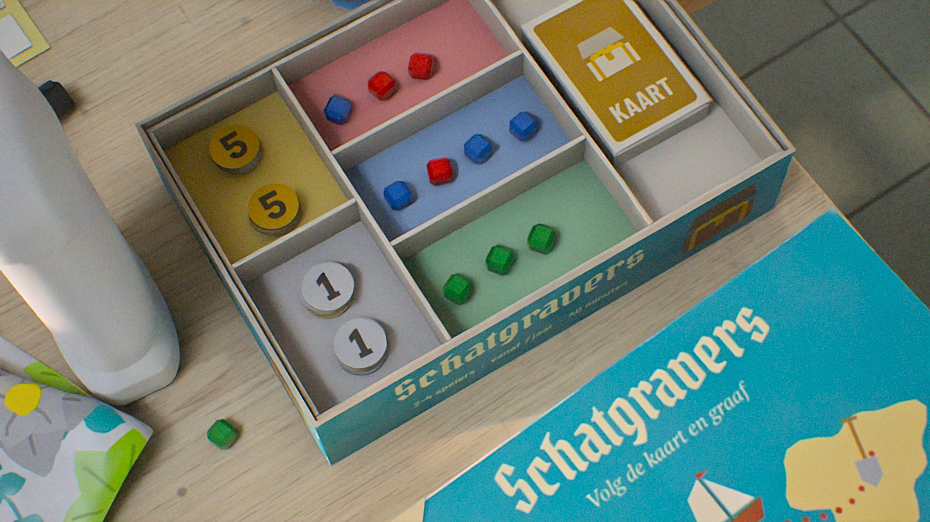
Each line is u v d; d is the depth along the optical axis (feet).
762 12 5.482
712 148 2.391
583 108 2.371
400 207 2.351
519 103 2.437
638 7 2.505
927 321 2.176
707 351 2.168
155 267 2.468
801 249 2.229
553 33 2.433
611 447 2.113
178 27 2.659
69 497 2.255
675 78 2.388
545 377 2.366
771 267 2.219
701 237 2.389
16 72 1.725
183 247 2.481
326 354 2.270
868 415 2.120
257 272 2.310
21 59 2.638
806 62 5.389
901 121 5.277
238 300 2.219
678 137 2.401
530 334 2.320
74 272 1.962
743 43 5.431
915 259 5.059
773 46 5.421
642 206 2.353
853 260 2.219
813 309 2.189
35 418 2.271
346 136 2.423
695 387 2.146
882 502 2.068
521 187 2.346
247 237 2.355
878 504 2.067
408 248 2.302
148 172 2.541
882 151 5.231
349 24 2.426
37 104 1.757
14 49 2.644
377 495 2.297
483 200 2.308
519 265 2.319
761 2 5.500
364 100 2.449
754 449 2.105
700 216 2.299
